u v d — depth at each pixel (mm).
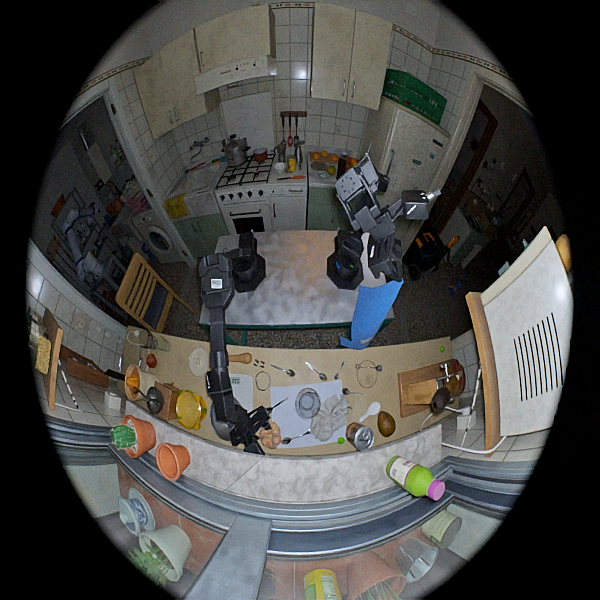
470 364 635
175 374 582
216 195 1205
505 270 167
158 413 419
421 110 654
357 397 577
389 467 220
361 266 823
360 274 802
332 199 1274
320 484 227
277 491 220
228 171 1282
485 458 104
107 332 598
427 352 636
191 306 1673
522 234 1150
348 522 166
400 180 1017
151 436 213
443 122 629
